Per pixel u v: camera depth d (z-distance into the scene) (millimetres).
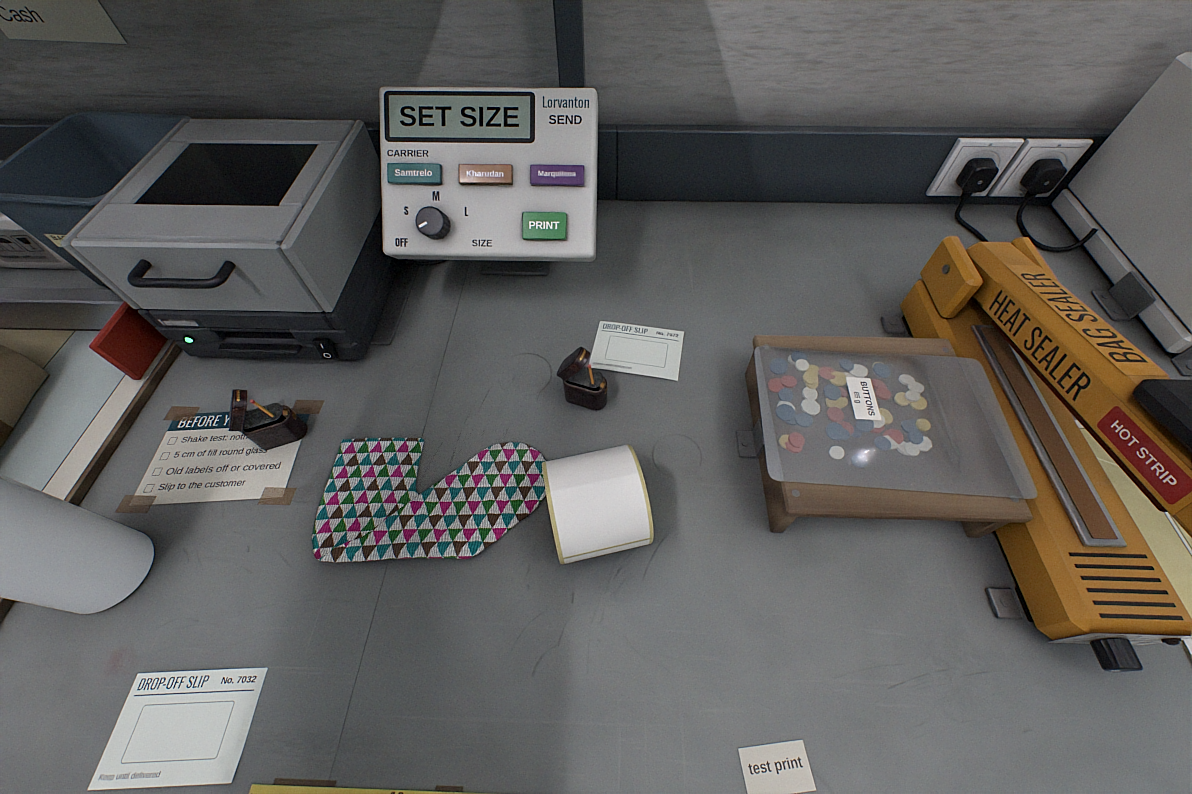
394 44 627
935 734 378
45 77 673
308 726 384
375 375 575
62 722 387
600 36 613
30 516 358
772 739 377
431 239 530
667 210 747
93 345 506
